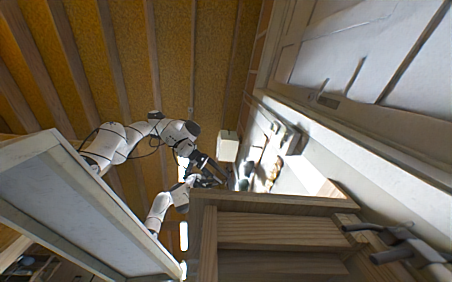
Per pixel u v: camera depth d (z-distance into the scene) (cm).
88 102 243.0
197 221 46.1
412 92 45.1
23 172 41.0
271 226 41.2
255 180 140.6
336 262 40.8
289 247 38.3
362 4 62.6
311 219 45.0
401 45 47.9
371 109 55.0
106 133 66.8
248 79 214.7
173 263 73.7
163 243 519.2
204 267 28.8
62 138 36.9
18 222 48.4
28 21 197.8
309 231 41.4
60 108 254.7
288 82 120.5
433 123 39.4
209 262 29.6
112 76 214.8
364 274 38.6
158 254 63.9
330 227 43.4
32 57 209.0
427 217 30.9
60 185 44.0
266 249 38.5
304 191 71.0
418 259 23.0
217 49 219.8
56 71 229.7
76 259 61.8
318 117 70.1
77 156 39.5
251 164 130.4
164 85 244.5
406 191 34.5
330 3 82.7
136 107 262.7
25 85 239.2
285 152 82.9
